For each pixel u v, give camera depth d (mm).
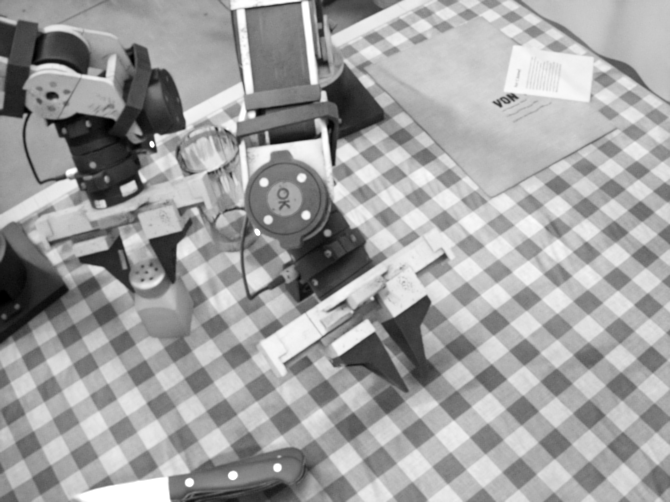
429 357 815
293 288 722
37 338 832
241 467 688
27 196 2115
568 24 1154
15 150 2236
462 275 880
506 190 957
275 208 576
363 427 765
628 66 2408
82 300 865
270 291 871
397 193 959
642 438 750
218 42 2528
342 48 1140
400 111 1051
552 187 960
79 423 766
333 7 2631
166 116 698
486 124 1026
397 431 762
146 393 790
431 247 687
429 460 742
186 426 766
